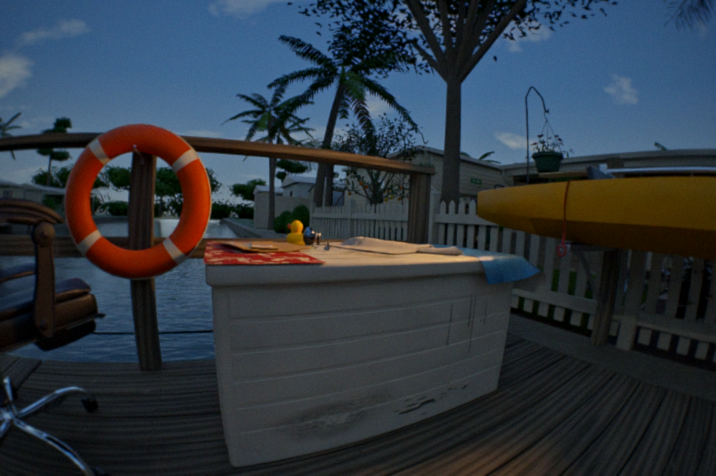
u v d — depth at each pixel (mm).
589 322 1622
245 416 653
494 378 1077
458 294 929
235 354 636
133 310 1019
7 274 522
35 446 428
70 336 521
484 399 1039
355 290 761
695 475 326
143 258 952
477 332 993
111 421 695
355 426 799
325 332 733
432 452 762
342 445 792
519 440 777
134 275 945
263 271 630
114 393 842
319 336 726
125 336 2459
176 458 632
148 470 556
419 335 871
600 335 1436
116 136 864
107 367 997
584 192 1017
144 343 1043
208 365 1196
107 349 2123
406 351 854
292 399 709
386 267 768
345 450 770
